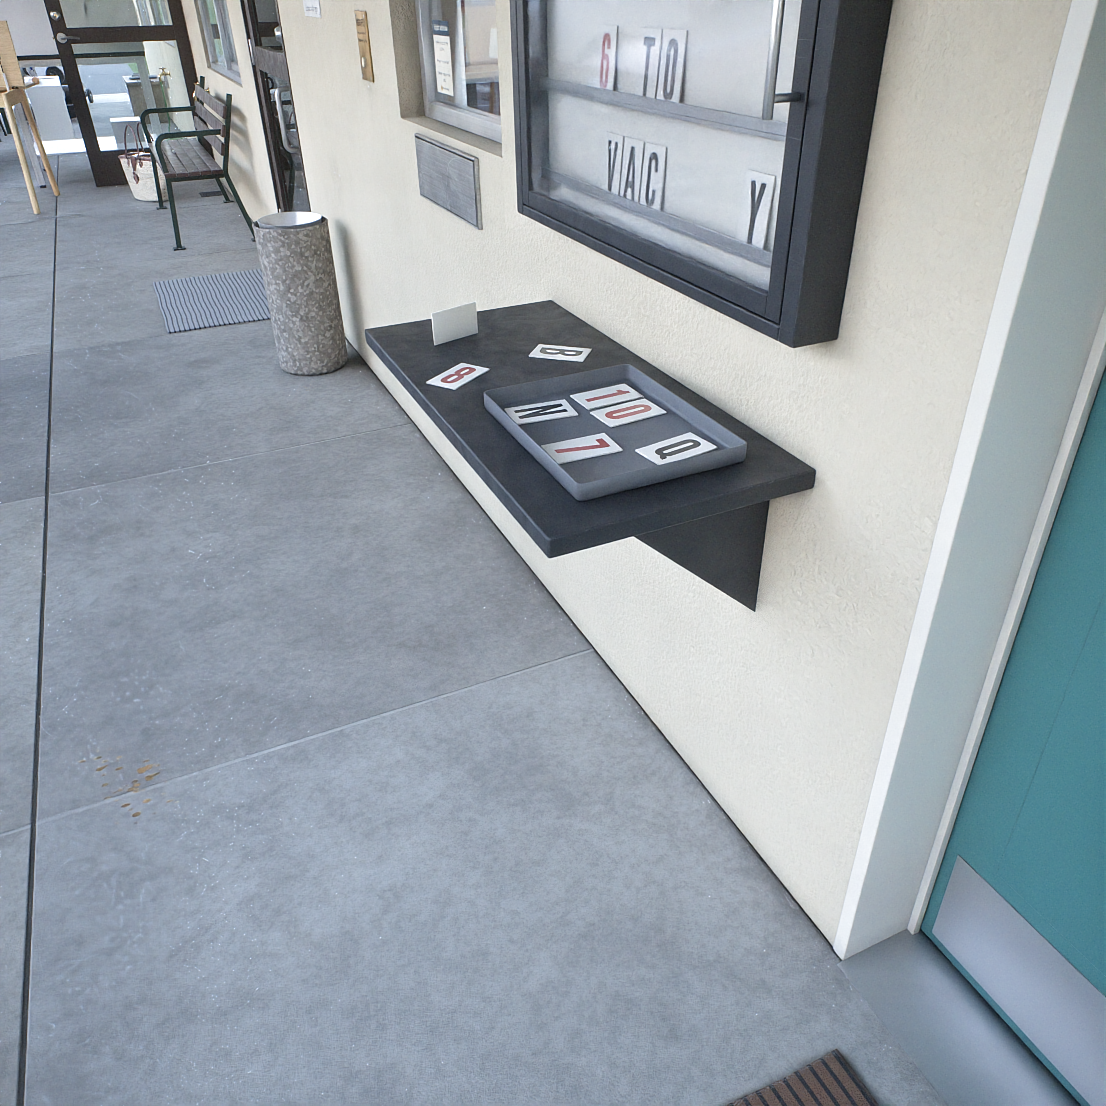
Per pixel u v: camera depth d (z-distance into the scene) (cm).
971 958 137.5
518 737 187.5
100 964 146.1
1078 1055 122.5
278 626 221.5
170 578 240.4
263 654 212.4
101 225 596.5
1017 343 89.4
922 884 141.7
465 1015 137.5
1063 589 106.6
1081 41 75.1
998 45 82.3
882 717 120.4
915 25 89.8
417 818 169.9
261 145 489.3
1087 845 112.4
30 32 659.4
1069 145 79.5
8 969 145.8
